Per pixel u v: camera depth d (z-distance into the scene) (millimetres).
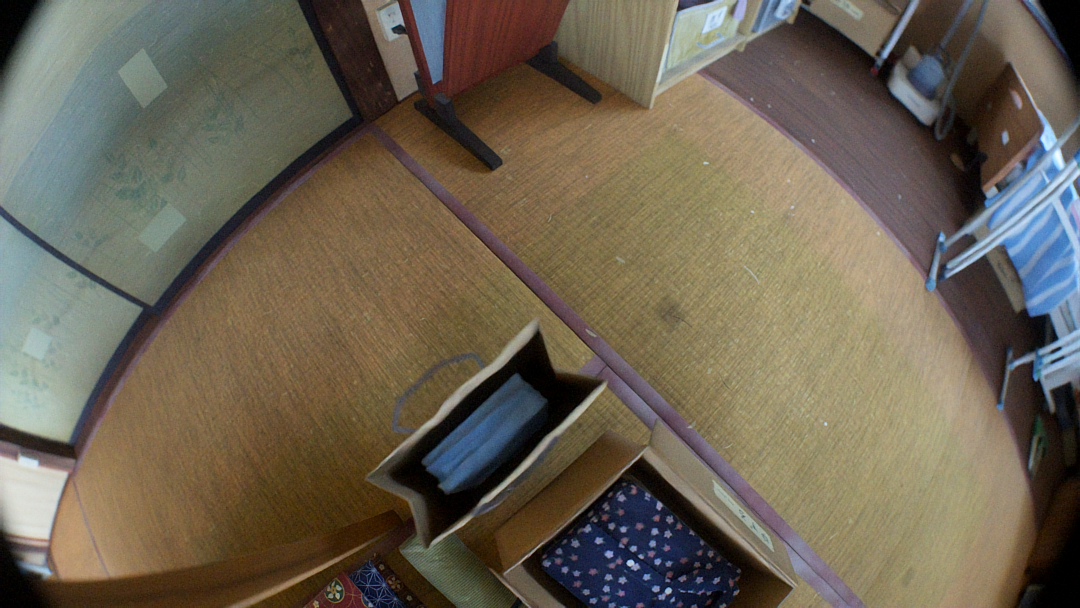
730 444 654
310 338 746
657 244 800
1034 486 426
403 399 312
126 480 602
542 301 768
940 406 630
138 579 111
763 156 888
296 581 297
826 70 1064
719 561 439
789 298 751
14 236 244
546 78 990
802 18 1222
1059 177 223
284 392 706
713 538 575
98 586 70
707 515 461
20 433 331
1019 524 395
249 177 794
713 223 817
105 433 644
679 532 457
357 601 435
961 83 846
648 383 702
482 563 556
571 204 837
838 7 976
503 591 523
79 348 560
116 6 221
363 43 745
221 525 593
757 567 454
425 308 763
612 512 475
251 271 808
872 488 588
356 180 884
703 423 671
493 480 648
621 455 469
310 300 776
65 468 533
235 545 579
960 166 775
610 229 814
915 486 570
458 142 902
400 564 590
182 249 743
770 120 937
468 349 733
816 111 967
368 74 828
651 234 809
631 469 645
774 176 866
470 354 354
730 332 730
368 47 764
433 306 764
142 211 575
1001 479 500
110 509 556
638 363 715
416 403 699
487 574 537
